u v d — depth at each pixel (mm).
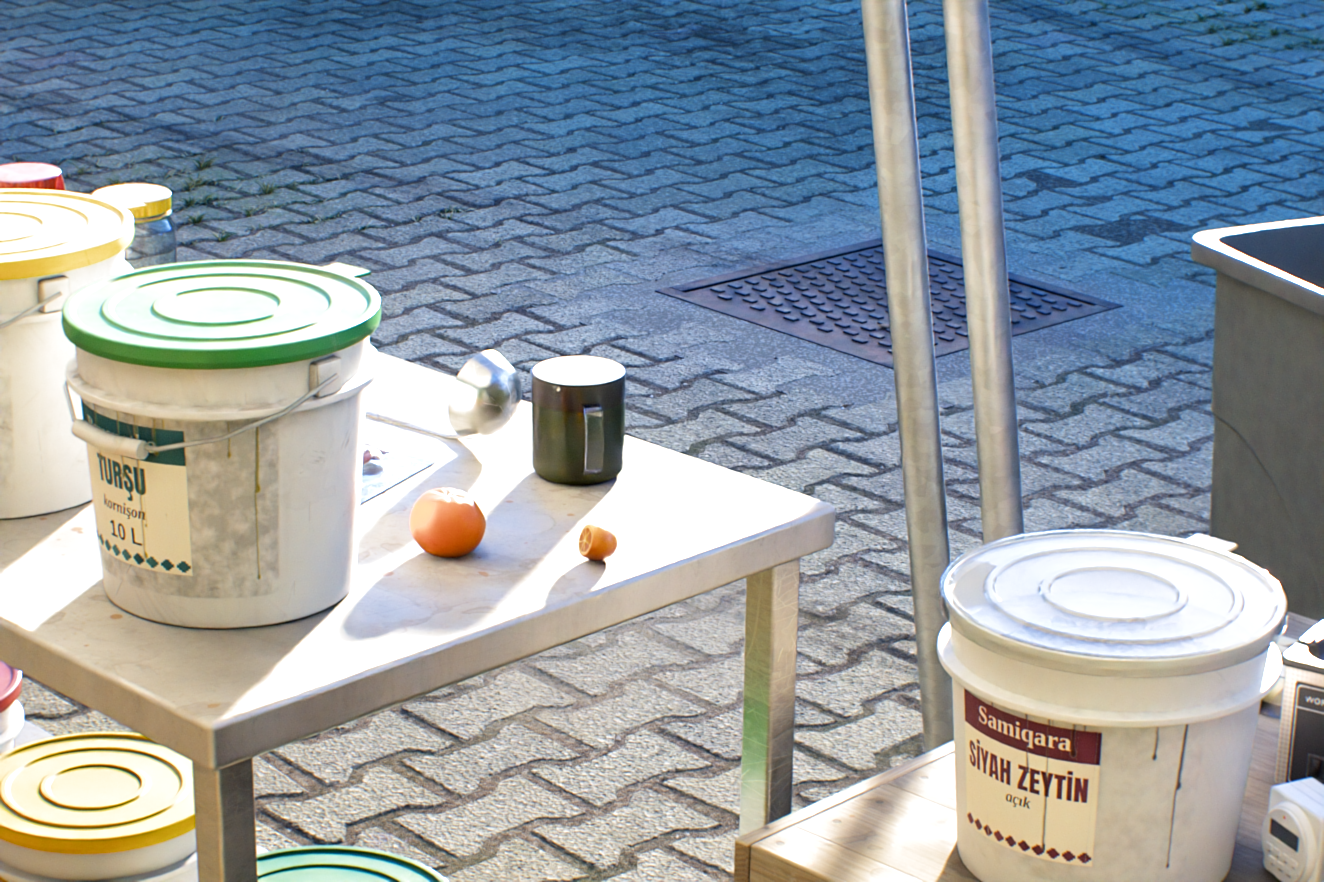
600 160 7352
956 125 2819
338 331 2394
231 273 2550
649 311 6152
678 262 6490
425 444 2879
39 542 2623
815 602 4688
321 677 2358
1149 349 5955
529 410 2978
